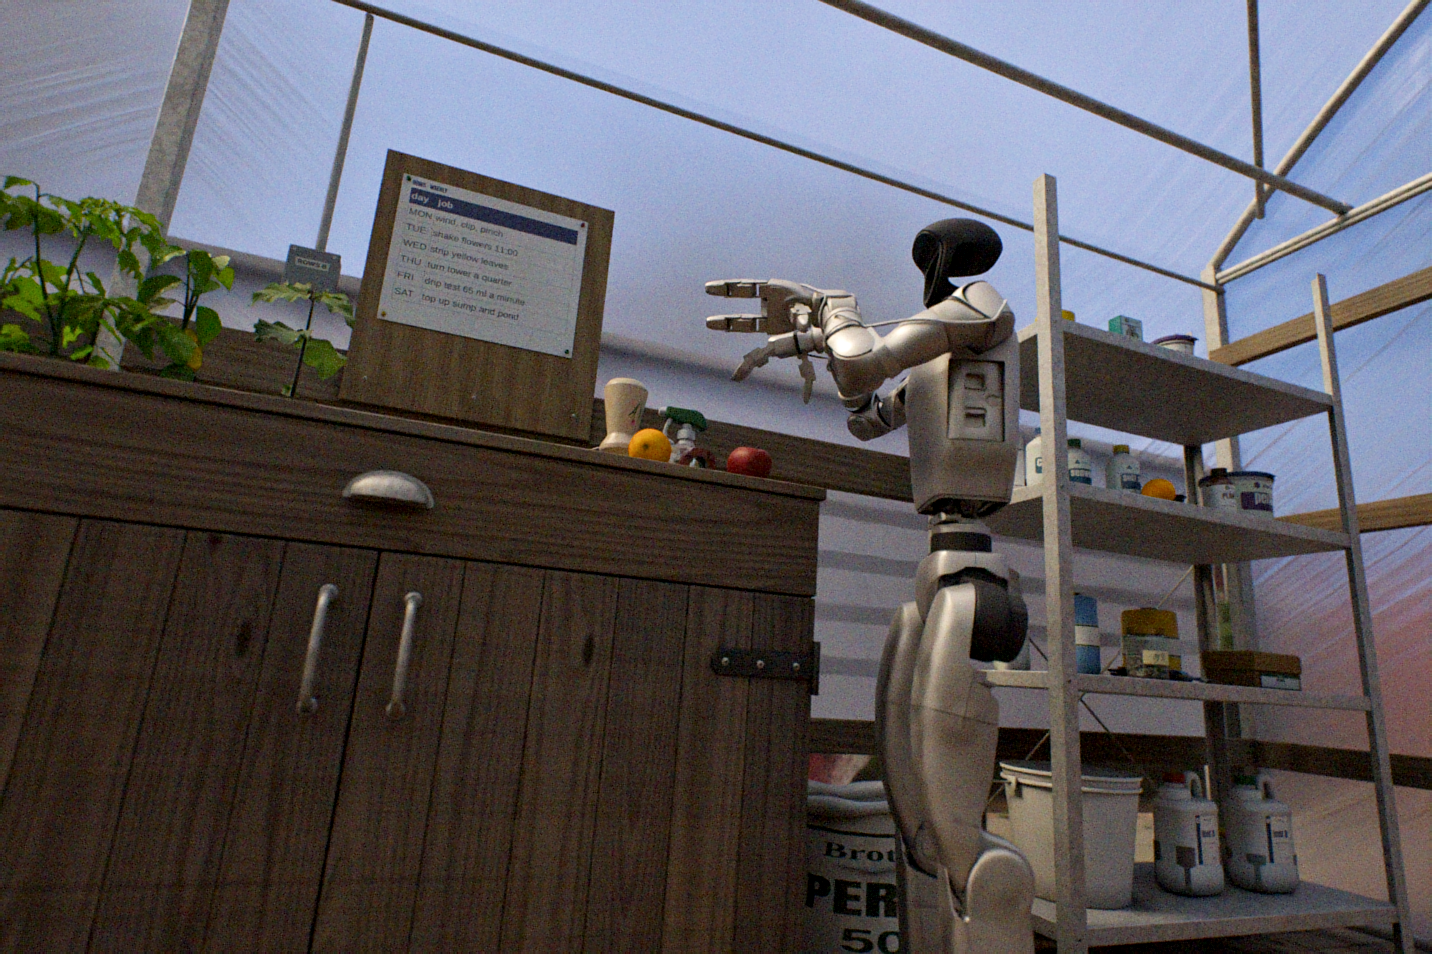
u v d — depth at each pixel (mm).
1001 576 1064
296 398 1157
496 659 951
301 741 859
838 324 1101
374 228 1598
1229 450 2492
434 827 889
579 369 1701
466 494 977
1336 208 2272
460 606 949
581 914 928
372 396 1530
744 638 1076
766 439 1853
